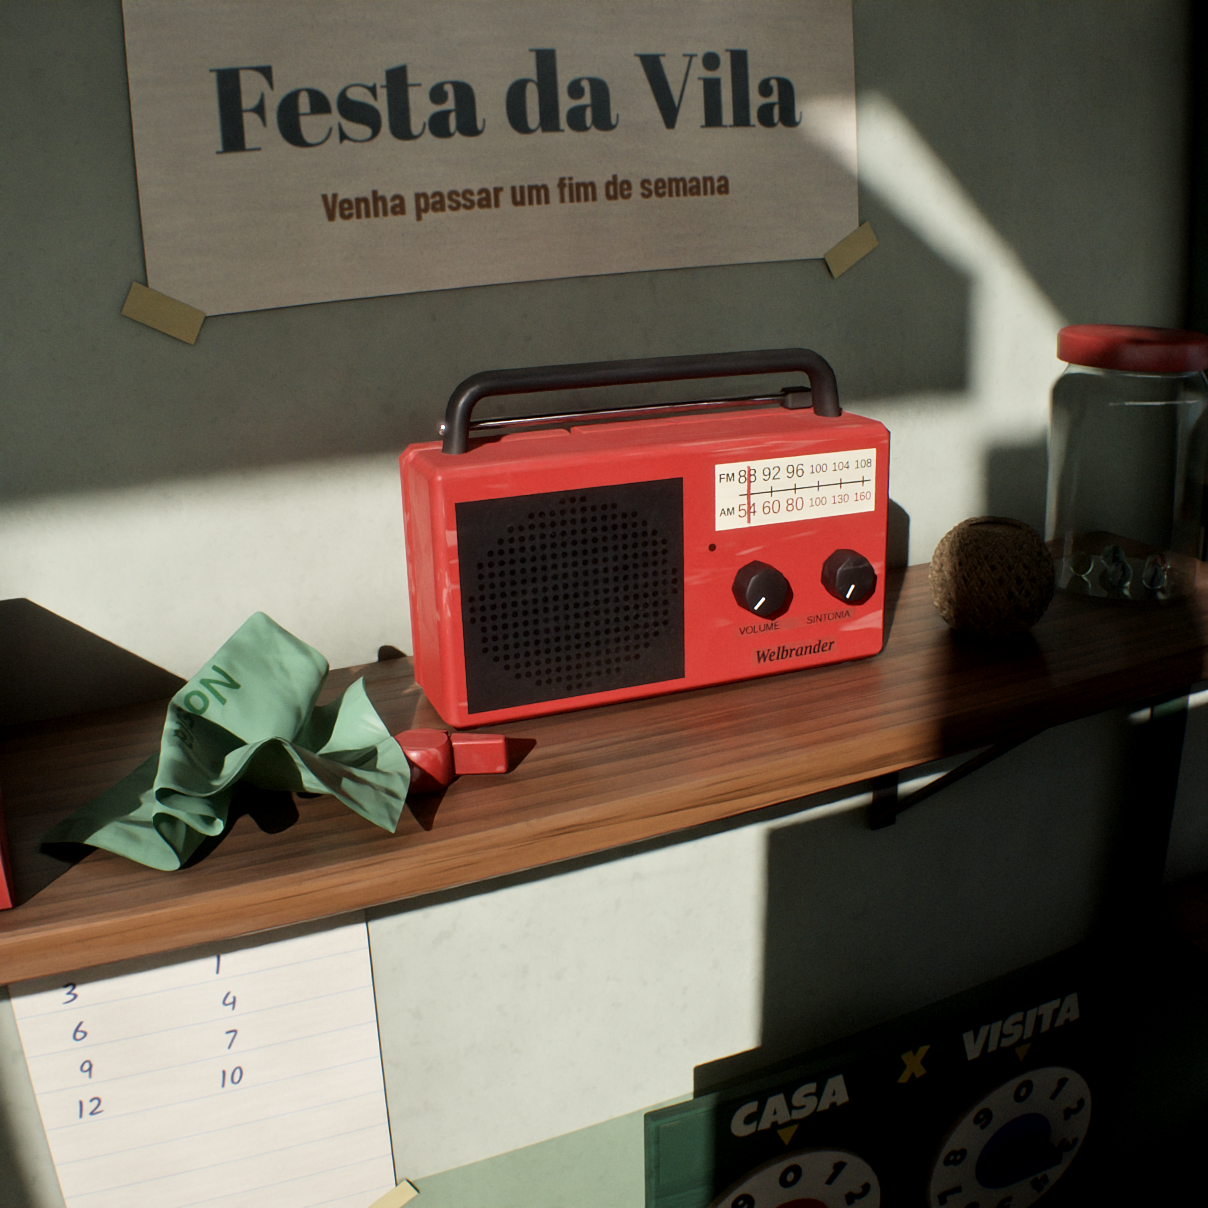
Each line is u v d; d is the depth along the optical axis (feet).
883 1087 2.633
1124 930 3.414
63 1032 2.214
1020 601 2.219
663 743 1.916
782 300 2.478
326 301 2.098
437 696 1.978
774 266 2.451
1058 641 2.272
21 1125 2.227
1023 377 2.795
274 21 1.938
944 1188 2.779
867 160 2.479
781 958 2.928
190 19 1.881
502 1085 2.680
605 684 2.015
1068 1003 2.788
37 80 1.813
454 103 2.100
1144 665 2.149
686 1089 2.914
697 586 2.029
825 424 2.079
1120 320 2.886
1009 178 2.642
